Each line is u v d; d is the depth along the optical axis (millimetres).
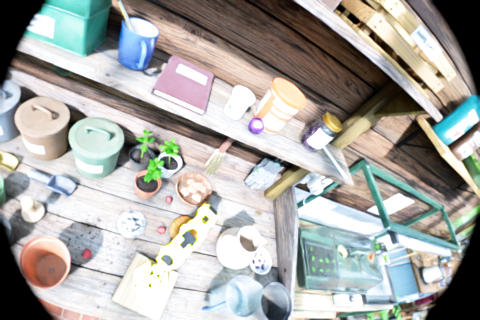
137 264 625
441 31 502
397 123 768
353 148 880
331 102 731
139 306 561
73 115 756
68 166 695
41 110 571
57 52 405
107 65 457
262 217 993
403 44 375
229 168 956
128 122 776
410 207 1247
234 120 570
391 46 382
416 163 934
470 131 629
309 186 1019
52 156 662
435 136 652
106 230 657
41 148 605
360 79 649
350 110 739
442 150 617
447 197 1157
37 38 390
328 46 581
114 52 493
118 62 480
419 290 1455
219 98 595
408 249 1683
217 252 730
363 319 1465
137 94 465
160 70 539
